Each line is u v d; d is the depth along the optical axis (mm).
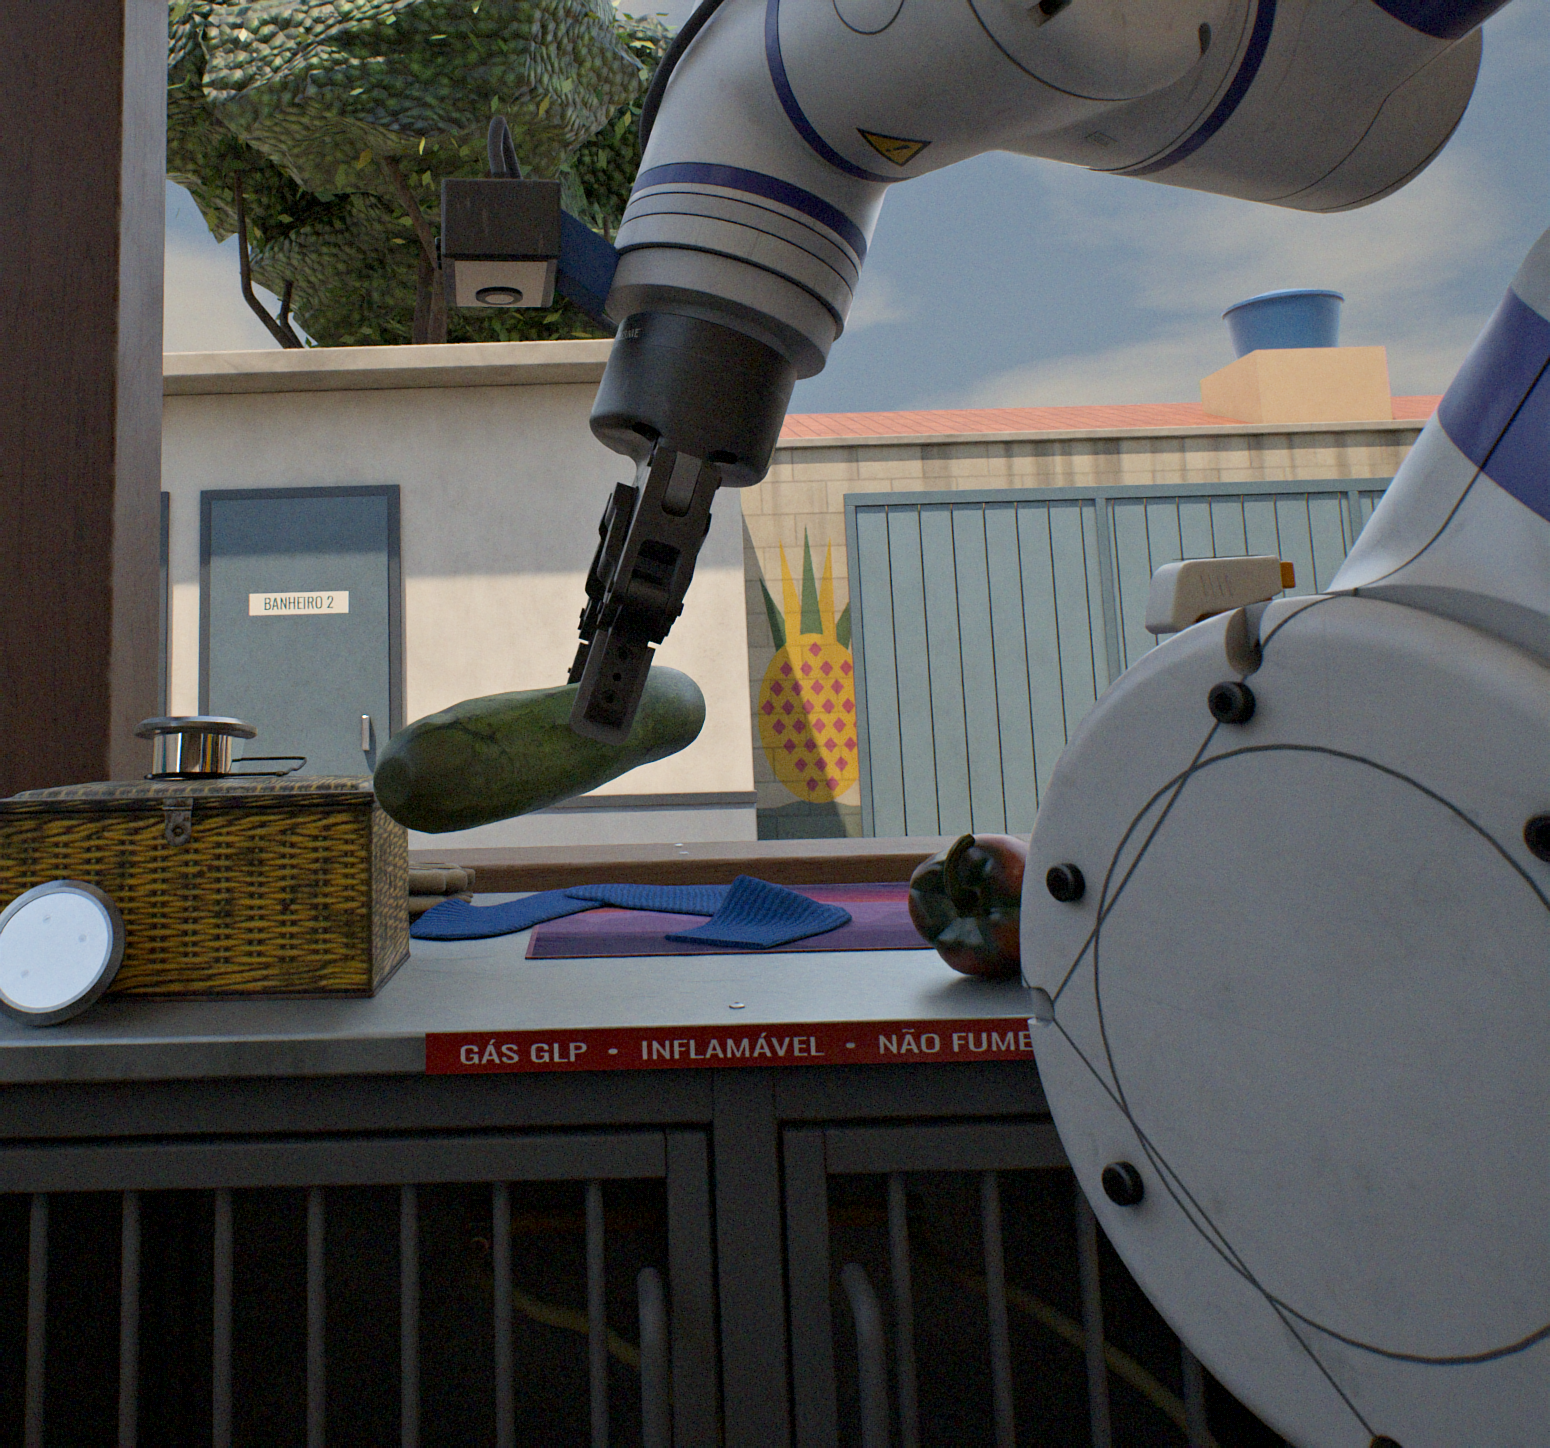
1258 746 260
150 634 1326
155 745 811
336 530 5901
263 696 5806
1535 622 221
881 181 527
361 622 5843
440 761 462
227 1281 662
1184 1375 652
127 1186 661
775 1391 642
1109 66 412
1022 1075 661
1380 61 470
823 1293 649
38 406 1248
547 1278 1092
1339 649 246
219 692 5811
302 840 741
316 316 11794
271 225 11405
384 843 779
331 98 8877
